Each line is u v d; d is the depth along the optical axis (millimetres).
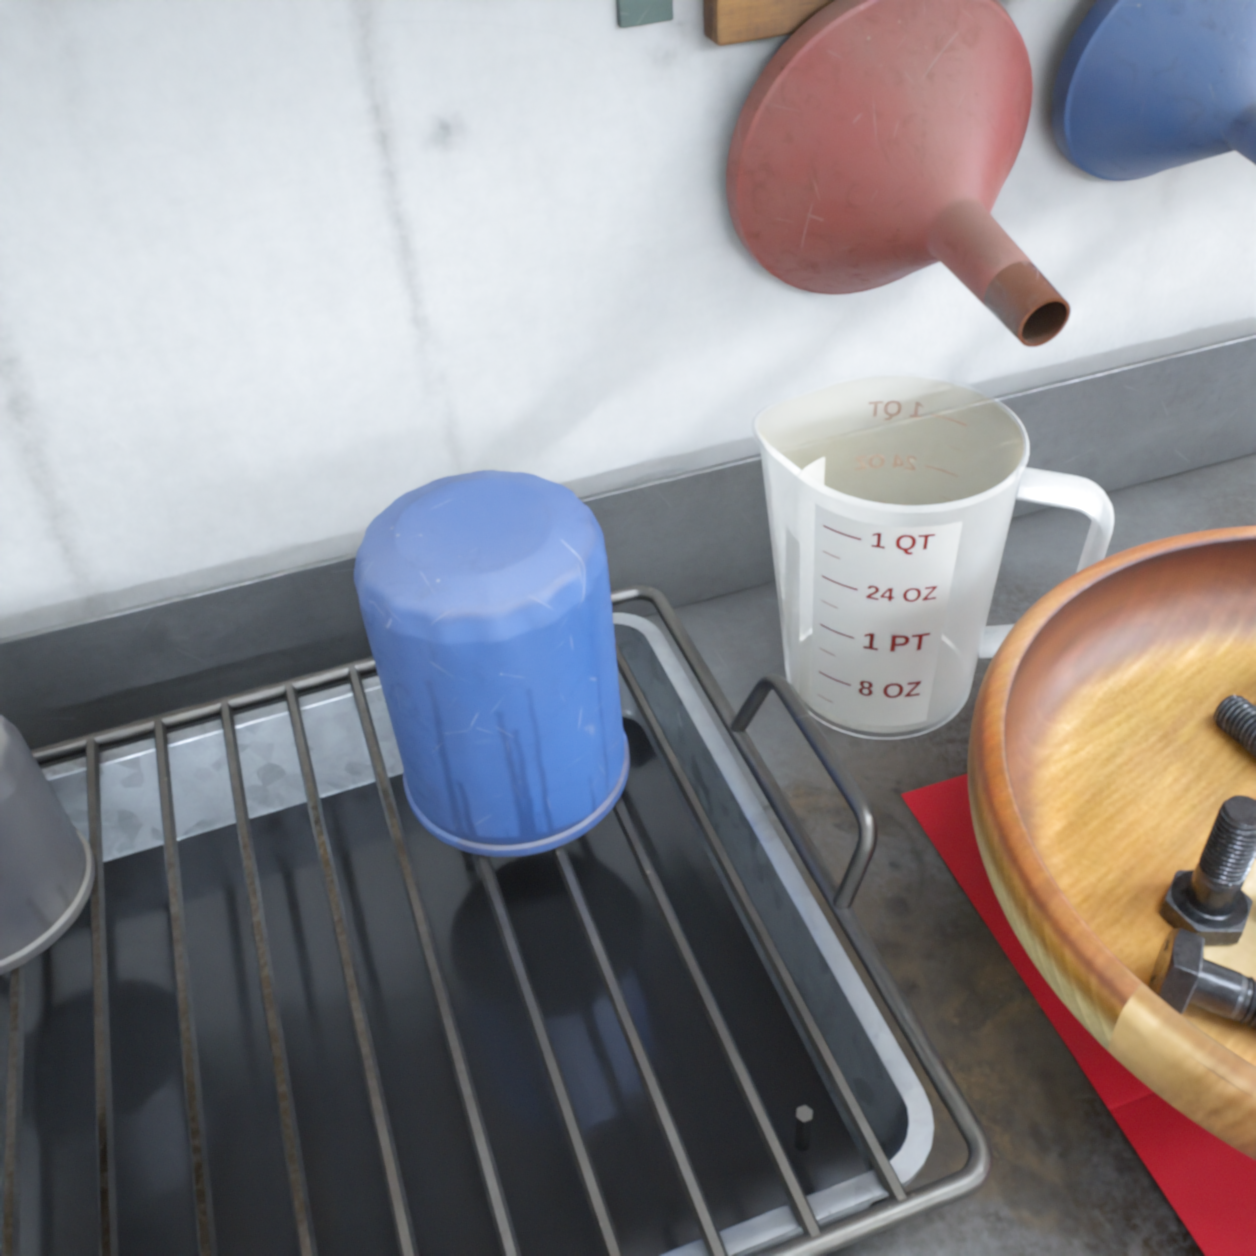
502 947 531
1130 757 497
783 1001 503
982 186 546
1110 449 738
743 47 563
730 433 700
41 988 529
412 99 531
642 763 606
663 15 538
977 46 547
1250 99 570
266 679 640
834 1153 456
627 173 583
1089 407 710
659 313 636
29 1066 501
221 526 631
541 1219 444
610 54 546
